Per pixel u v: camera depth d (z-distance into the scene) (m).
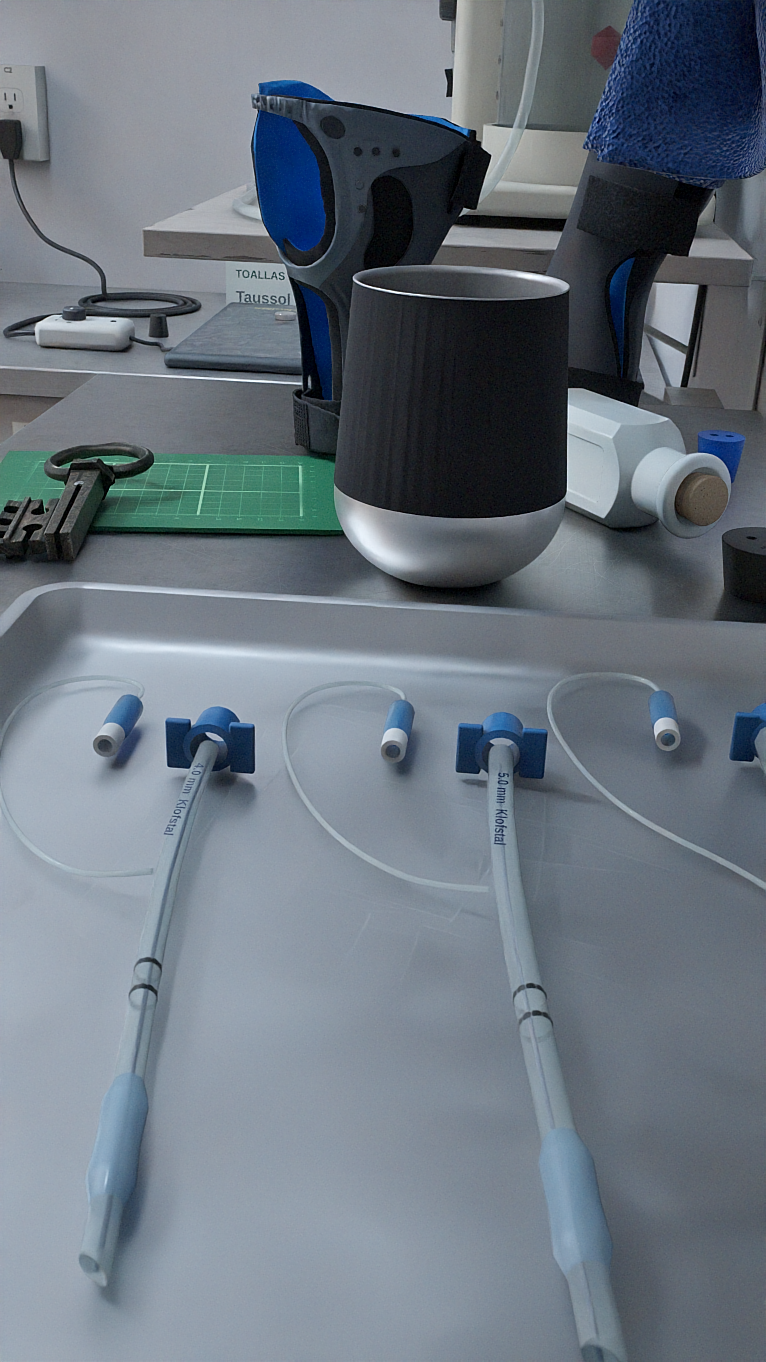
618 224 0.773
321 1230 0.276
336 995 0.344
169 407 0.899
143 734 0.470
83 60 1.853
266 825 0.418
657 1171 0.293
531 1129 0.304
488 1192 0.286
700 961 0.363
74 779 0.440
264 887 0.387
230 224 0.963
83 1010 0.335
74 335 1.543
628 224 0.771
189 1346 0.250
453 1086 0.315
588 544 0.675
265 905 0.379
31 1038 0.325
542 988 0.331
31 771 0.444
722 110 0.668
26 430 0.833
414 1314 0.258
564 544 0.674
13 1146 0.293
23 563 0.623
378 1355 0.250
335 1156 0.294
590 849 0.412
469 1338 0.254
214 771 0.448
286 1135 0.299
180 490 0.722
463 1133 0.302
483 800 0.437
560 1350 0.252
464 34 1.087
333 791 0.439
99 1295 0.259
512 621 0.527
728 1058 0.328
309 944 0.363
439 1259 0.270
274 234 0.765
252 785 0.440
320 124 0.726
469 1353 0.251
